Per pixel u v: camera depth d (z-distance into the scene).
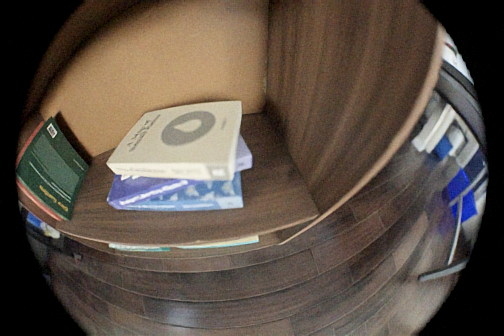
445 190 0.448
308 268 0.409
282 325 0.264
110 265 0.327
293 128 0.208
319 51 0.098
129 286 0.295
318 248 0.456
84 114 0.160
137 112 0.237
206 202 0.156
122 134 0.260
